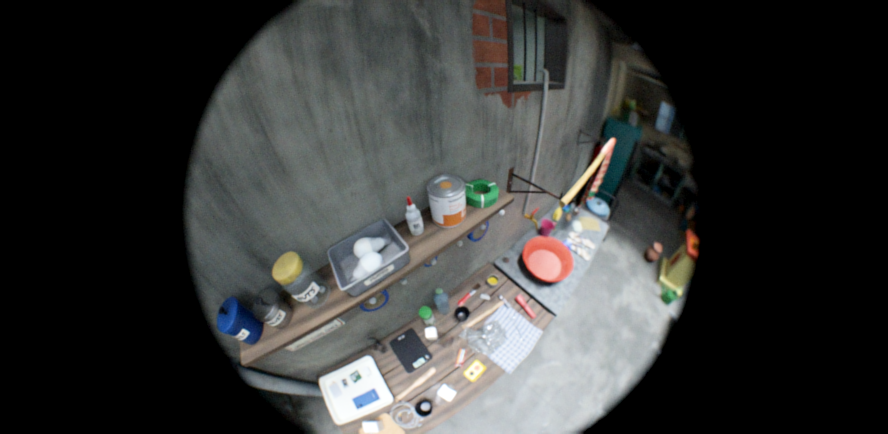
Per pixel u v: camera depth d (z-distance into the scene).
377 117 0.390
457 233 0.538
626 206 2.535
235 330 0.240
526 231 1.521
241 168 0.246
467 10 0.338
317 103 0.294
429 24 0.321
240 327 0.255
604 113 1.745
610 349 1.147
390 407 0.638
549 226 1.480
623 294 1.517
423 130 0.483
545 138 0.941
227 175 0.229
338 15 0.212
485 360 0.803
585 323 1.432
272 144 0.273
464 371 0.772
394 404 0.652
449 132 0.538
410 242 0.530
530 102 0.700
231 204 0.255
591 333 1.337
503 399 1.093
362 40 0.272
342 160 0.391
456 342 0.895
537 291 1.144
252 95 0.201
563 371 1.155
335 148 0.367
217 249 0.254
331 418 0.947
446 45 0.378
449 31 0.357
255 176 0.274
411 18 0.292
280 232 0.363
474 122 0.576
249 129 0.227
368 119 0.380
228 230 0.266
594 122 1.542
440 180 0.540
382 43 0.298
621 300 1.475
